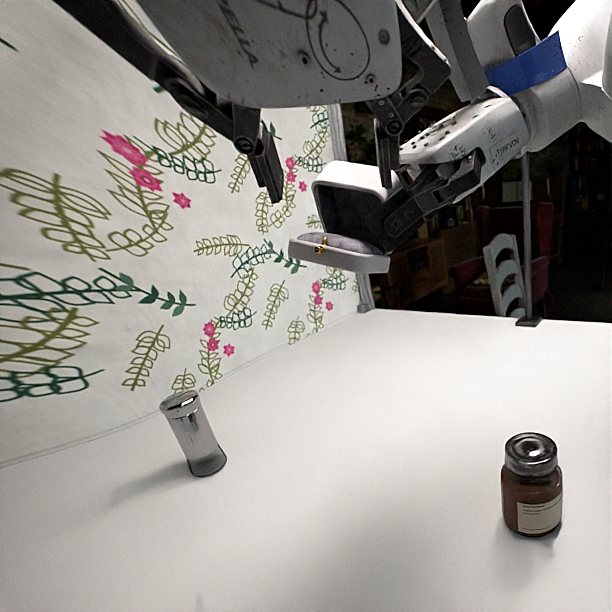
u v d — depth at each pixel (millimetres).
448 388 746
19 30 650
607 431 579
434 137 300
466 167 278
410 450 577
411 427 633
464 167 281
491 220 3757
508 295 2041
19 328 619
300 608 350
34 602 415
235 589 371
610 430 581
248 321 930
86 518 498
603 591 348
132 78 703
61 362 640
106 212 662
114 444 651
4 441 630
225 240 838
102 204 660
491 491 486
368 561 404
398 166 253
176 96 187
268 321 984
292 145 958
